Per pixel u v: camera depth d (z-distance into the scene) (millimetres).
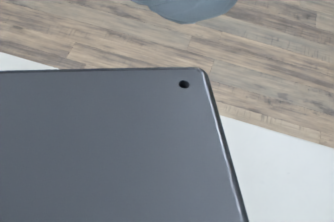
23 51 1593
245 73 1653
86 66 1587
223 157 205
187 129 211
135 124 209
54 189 187
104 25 1708
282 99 1604
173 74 229
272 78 1655
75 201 185
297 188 278
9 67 305
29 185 187
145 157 200
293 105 1595
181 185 195
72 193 187
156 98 219
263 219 264
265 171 283
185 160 202
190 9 72
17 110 206
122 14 1752
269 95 1608
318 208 272
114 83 221
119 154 200
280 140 297
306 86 1653
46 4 1738
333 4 1941
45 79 218
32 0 1743
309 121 1563
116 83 221
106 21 1721
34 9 1716
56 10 1726
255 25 1803
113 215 184
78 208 183
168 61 1642
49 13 1713
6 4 1716
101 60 1610
